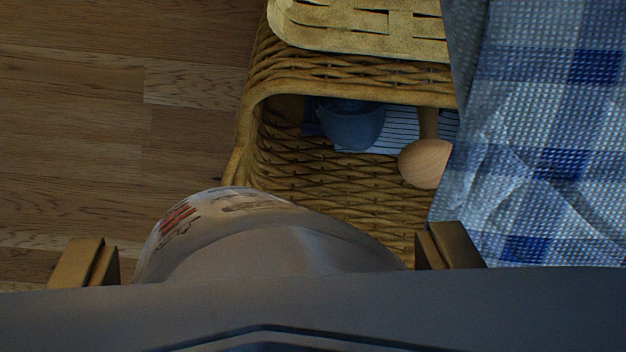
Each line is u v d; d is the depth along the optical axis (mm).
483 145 328
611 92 314
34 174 1672
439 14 1313
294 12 1291
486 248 354
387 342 128
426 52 1281
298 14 1293
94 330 135
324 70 1291
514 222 346
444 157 1388
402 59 1322
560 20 298
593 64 308
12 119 1603
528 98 316
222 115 1588
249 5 1465
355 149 1429
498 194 339
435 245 213
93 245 216
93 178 1674
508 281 146
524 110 319
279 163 1548
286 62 1296
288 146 1623
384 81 1296
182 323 135
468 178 336
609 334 129
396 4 1313
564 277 147
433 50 1284
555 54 306
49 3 1472
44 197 1703
